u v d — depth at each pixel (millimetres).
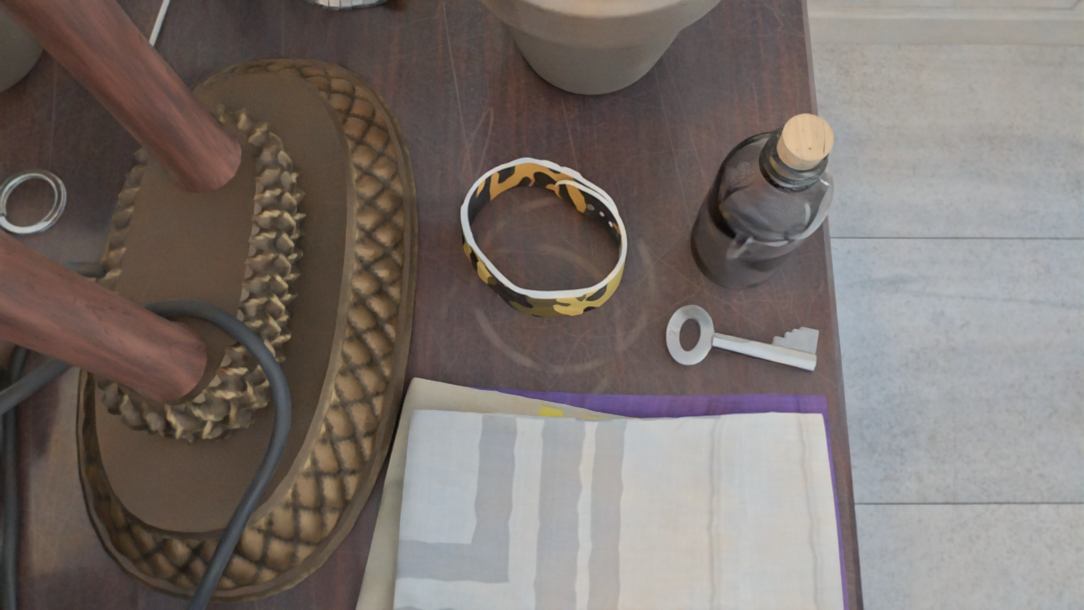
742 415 308
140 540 288
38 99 362
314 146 318
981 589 841
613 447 302
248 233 272
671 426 301
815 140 243
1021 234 944
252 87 325
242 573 292
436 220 345
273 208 277
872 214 952
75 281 194
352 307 309
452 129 357
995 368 903
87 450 305
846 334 914
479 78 363
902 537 856
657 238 342
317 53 367
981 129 980
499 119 358
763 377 326
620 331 332
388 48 368
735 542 298
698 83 362
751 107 358
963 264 935
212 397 258
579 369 328
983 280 930
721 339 323
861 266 935
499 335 332
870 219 951
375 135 336
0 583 308
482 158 353
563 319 333
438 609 292
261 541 289
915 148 974
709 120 357
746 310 334
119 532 297
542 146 354
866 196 958
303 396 292
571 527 299
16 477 315
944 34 990
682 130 356
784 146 244
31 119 360
